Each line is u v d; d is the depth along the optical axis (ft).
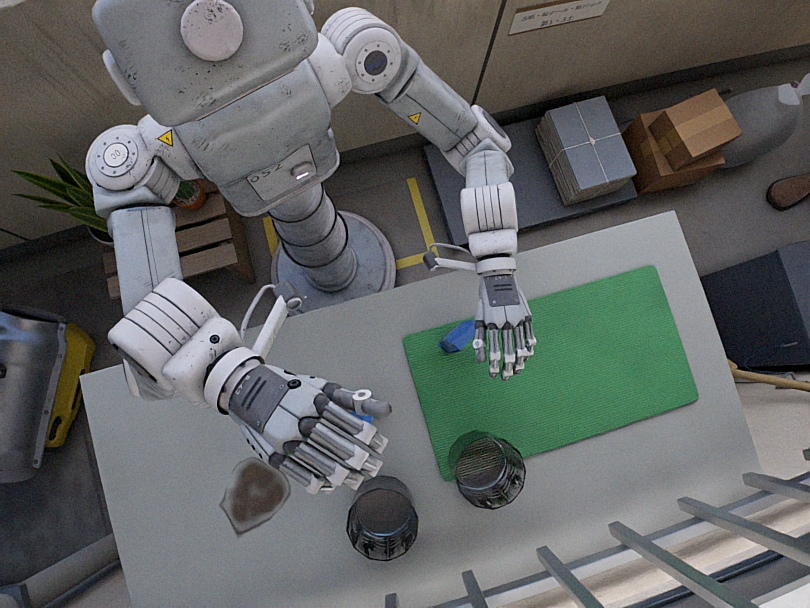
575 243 2.613
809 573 1.849
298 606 2.318
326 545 2.364
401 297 2.551
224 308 5.843
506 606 2.254
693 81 6.422
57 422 5.226
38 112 3.571
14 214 4.860
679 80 6.306
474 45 4.419
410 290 2.558
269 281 5.902
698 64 5.980
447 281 2.569
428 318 2.539
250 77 1.317
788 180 6.091
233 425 2.439
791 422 3.497
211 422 2.439
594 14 4.399
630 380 2.500
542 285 2.576
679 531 2.124
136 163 1.859
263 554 2.351
